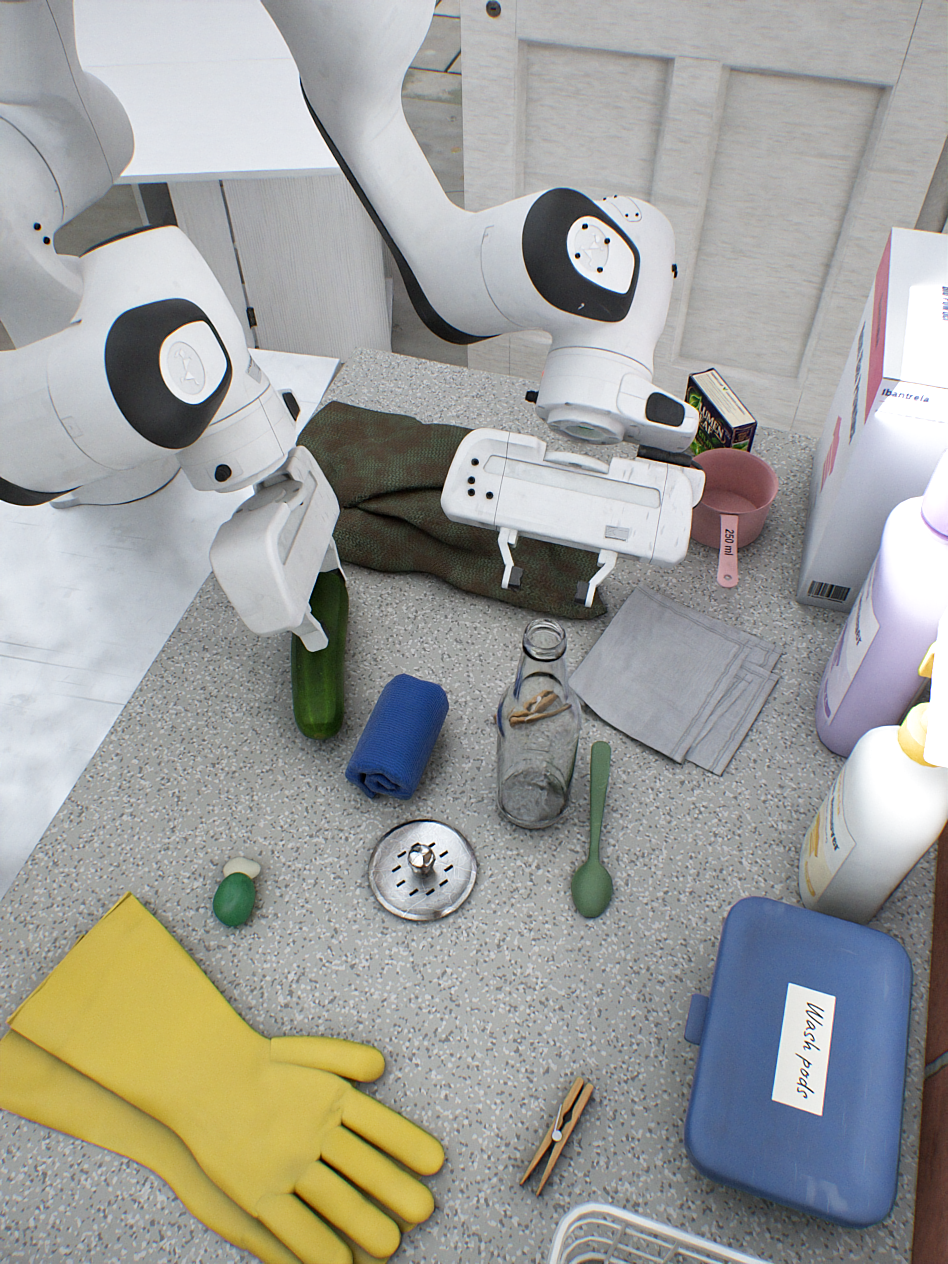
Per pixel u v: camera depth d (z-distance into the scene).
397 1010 0.665
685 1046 0.647
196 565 1.019
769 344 2.018
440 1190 0.600
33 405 0.610
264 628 0.719
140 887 0.723
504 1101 0.629
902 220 1.725
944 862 0.703
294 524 0.773
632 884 0.715
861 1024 0.589
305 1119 0.611
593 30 1.654
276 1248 0.576
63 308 0.900
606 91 1.740
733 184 1.793
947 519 0.609
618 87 1.729
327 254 2.288
